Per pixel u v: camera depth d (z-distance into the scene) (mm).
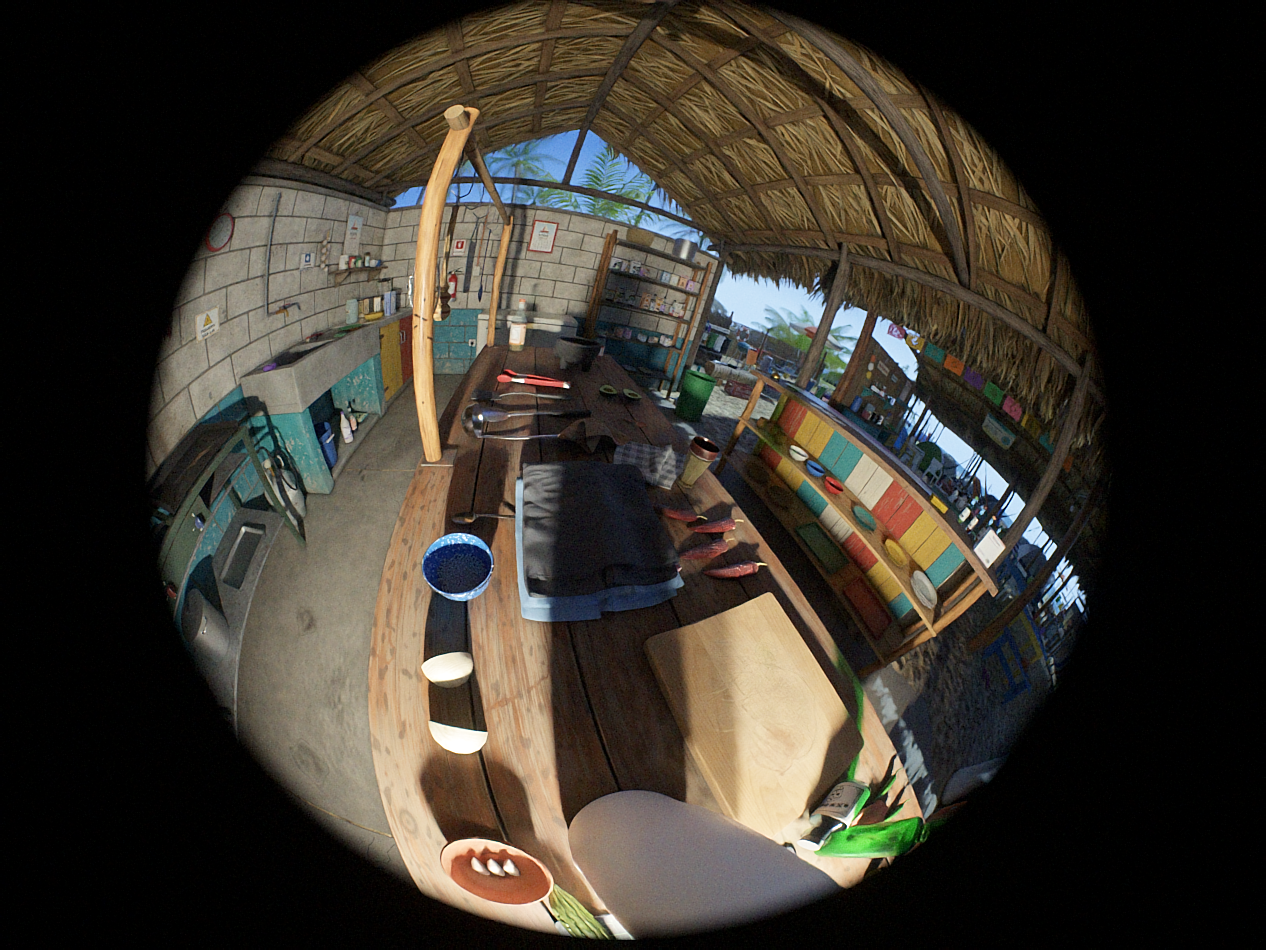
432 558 303
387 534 1093
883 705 719
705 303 3404
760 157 1187
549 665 270
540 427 713
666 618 364
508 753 162
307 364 735
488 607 309
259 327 439
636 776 168
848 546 1551
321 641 496
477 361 1037
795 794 116
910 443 4777
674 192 2465
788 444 1922
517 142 1544
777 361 11113
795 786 127
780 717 223
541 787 136
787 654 310
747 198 1871
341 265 1016
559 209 2098
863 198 868
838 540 1637
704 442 634
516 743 175
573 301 2880
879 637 941
